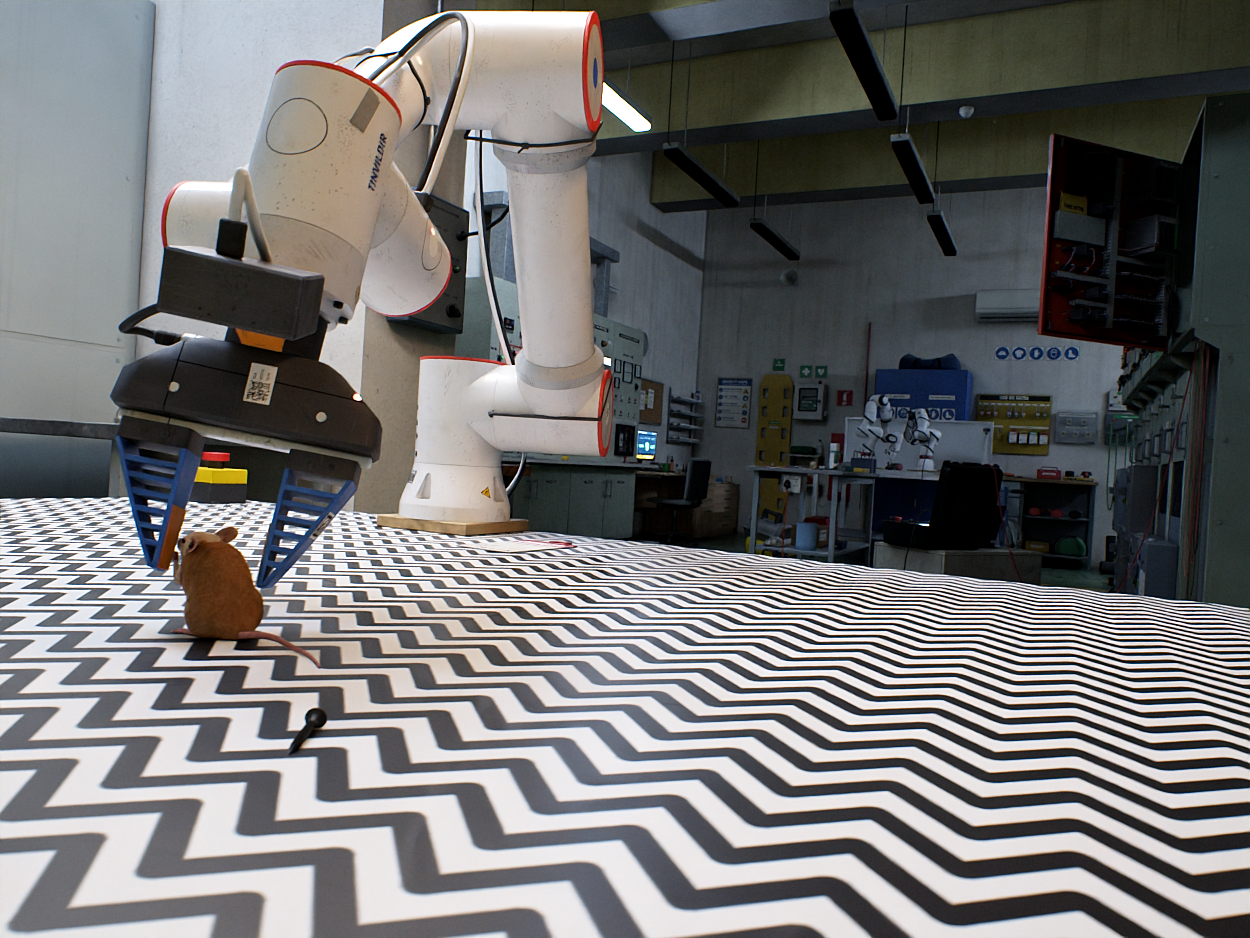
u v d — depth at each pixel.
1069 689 0.481
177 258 0.426
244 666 0.423
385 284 0.637
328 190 0.519
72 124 2.248
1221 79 6.044
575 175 0.984
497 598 0.664
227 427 0.511
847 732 0.376
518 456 6.518
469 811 0.270
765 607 0.699
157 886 0.214
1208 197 3.540
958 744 0.369
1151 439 5.395
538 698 0.399
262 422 0.503
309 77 0.527
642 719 0.377
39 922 0.196
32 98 2.159
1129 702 0.460
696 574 0.880
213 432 0.511
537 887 0.225
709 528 10.067
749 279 11.049
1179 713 0.443
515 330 6.726
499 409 1.149
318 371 0.514
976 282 9.911
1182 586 4.214
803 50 7.128
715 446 11.197
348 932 0.199
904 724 0.394
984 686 0.476
